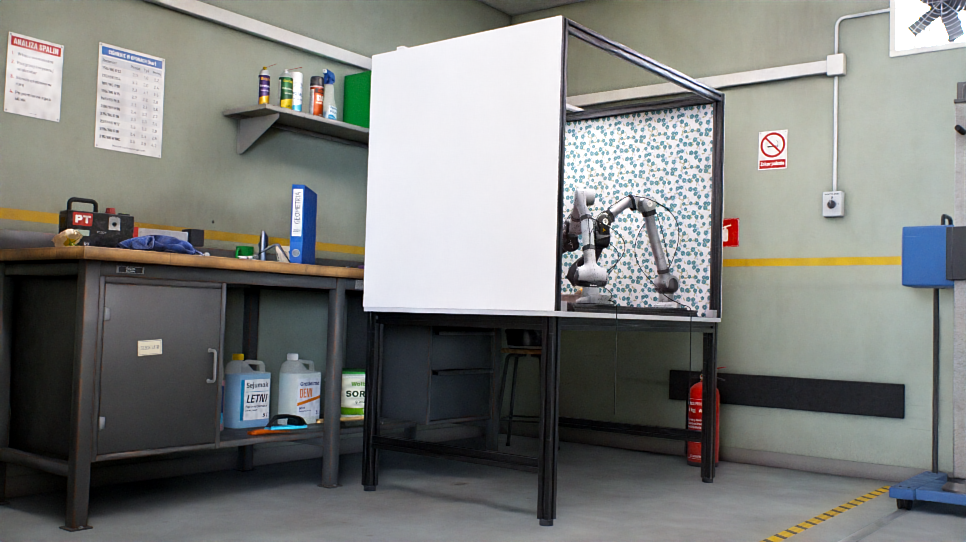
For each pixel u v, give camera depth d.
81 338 3.008
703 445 4.263
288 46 4.517
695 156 4.431
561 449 5.198
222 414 3.784
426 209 3.655
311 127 4.528
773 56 4.894
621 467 4.618
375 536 3.027
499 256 3.418
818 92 4.740
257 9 4.371
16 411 3.344
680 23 5.232
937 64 4.406
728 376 4.924
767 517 3.514
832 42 4.711
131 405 3.146
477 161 3.508
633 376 5.288
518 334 4.998
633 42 5.408
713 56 5.100
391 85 3.813
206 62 4.148
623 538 3.103
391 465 4.467
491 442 4.712
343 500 3.595
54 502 3.400
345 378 4.245
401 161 3.754
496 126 3.460
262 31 4.341
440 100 3.641
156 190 3.948
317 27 4.664
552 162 3.294
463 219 3.535
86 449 3.014
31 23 3.534
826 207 4.629
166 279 3.258
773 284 4.826
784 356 4.771
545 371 3.286
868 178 4.568
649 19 5.353
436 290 3.599
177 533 2.987
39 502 3.392
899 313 4.447
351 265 4.806
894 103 4.514
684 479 4.318
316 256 4.650
